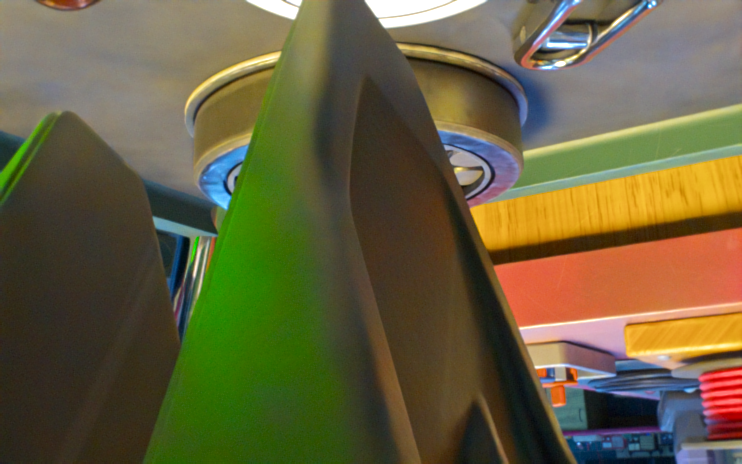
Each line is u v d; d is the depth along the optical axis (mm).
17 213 78
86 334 81
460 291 66
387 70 69
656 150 344
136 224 90
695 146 336
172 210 401
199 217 417
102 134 329
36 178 81
